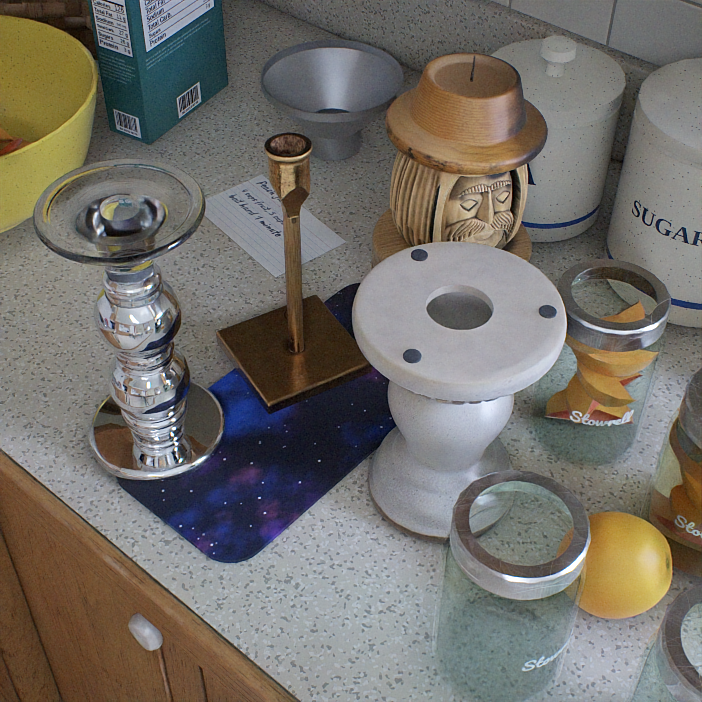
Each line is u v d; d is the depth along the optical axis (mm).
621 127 1018
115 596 879
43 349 857
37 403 816
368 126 1083
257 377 814
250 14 1244
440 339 627
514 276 667
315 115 963
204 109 1103
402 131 778
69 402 817
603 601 653
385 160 1042
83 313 887
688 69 846
